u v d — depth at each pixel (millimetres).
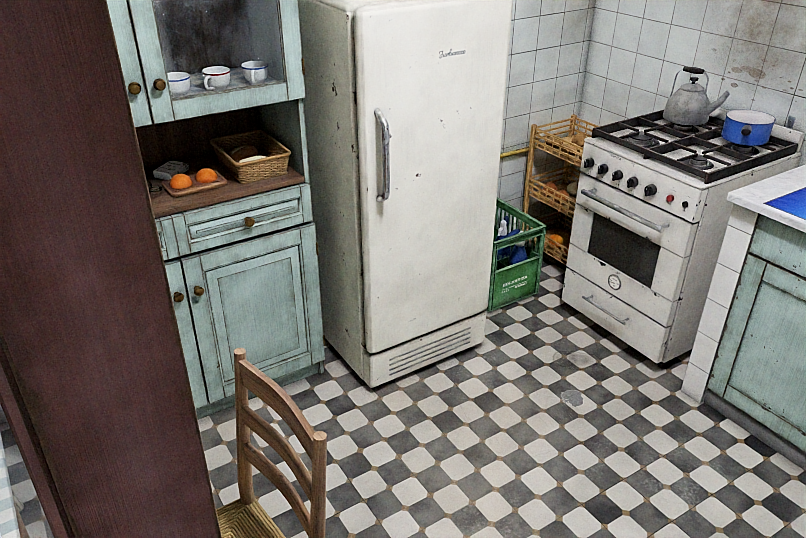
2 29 377
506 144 3365
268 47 2312
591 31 3331
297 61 2147
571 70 3379
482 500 2293
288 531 2190
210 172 2299
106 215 453
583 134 3331
